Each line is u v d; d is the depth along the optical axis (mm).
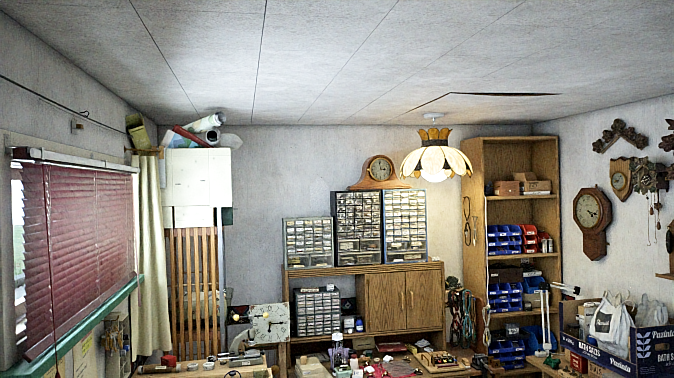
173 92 2070
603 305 2573
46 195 1208
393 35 1354
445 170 2700
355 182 3350
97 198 1633
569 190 3211
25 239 1087
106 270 1717
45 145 1297
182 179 2446
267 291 3233
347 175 3339
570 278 3224
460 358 3117
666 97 2461
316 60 1602
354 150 3349
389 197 3112
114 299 1719
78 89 1607
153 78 1801
